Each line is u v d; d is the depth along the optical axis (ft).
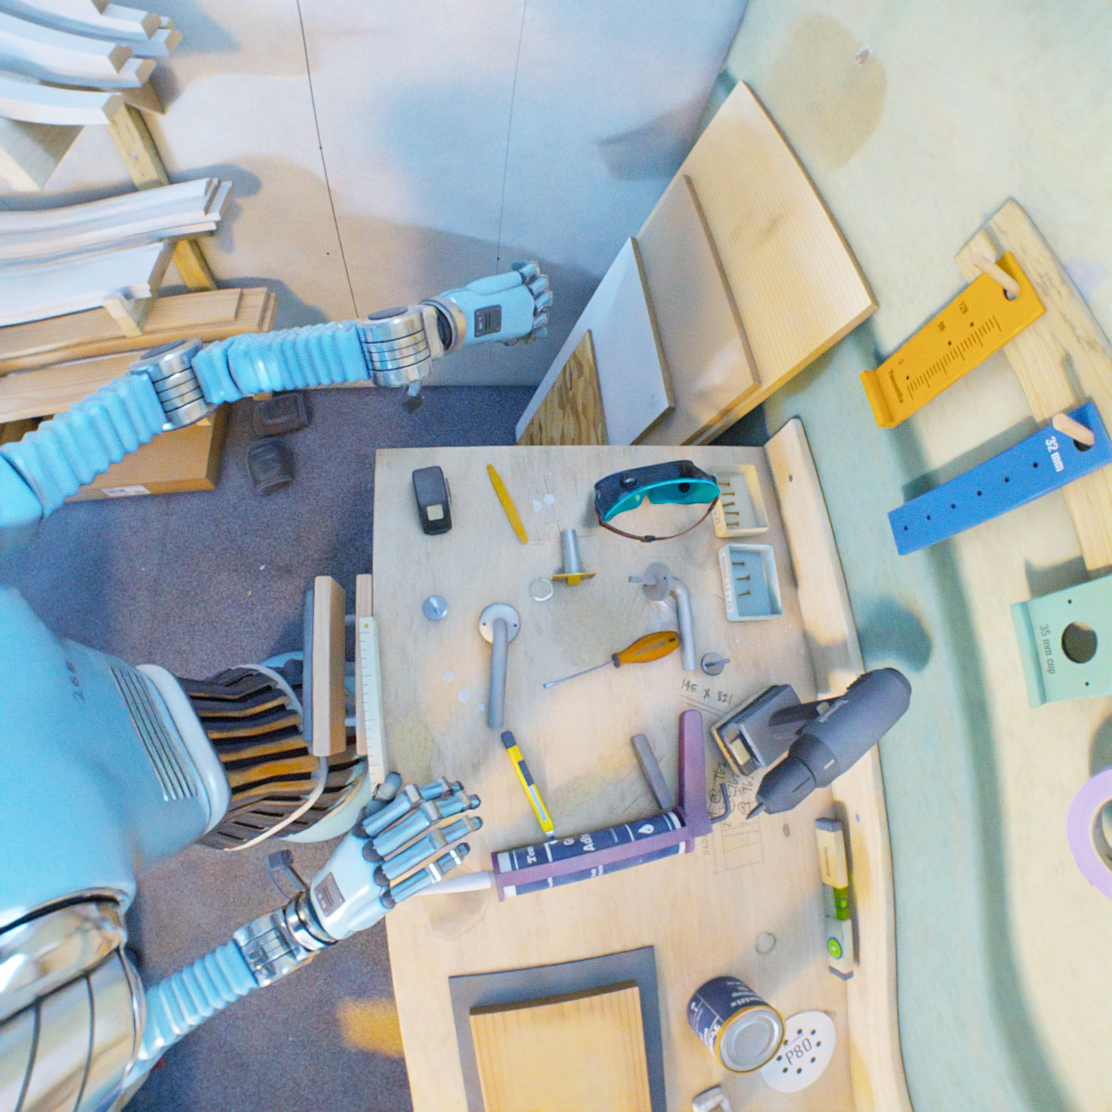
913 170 1.472
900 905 1.654
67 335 3.289
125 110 2.135
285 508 5.050
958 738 1.504
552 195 3.593
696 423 2.765
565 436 4.268
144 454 4.665
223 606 4.626
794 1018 1.711
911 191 1.511
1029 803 1.177
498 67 2.581
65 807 0.809
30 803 0.733
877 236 1.739
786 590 2.384
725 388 2.537
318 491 5.168
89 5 1.568
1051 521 1.175
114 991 0.726
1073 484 1.049
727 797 1.933
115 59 1.543
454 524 2.220
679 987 1.728
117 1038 0.696
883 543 1.895
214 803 1.632
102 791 0.961
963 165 1.250
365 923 1.341
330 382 1.659
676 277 2.945
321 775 2.664
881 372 1.713
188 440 4.799
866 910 1.774
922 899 1.546
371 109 2.727
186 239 2.971
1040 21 0.967
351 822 3.594
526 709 2.018
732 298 2.533
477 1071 1.490
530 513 2.295
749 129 2.339
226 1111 3.083
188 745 1.680
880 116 1.542
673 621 2.240
